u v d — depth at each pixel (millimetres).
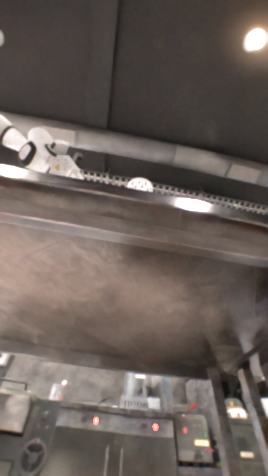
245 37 1555
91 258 386
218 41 1593
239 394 2278
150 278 412
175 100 1889
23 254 392
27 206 305
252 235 328
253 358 646
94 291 453
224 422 582
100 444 1271
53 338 631
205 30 1556
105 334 586
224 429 568
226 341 574
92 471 1164
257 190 2407
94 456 1220
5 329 619
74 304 493
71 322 553
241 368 708
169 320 513
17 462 1148
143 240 299
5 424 1238
